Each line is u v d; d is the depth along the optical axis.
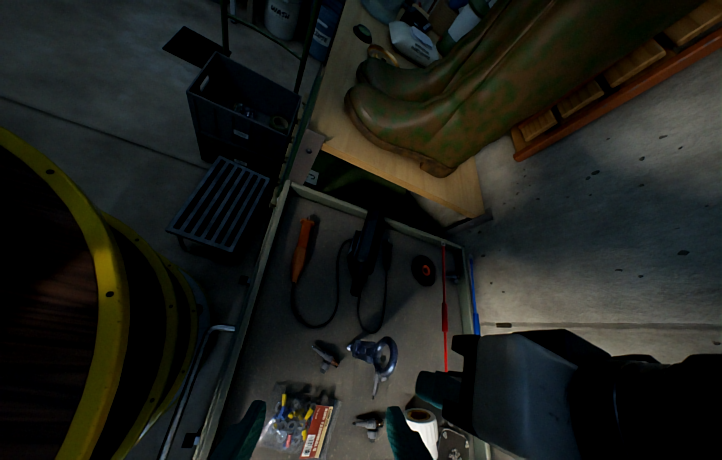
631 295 0.301
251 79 1.025
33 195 0.207
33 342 0.177
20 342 0.175
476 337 0.124
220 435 0.235
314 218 0.381
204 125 0.949
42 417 0.167
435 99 0.388
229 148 1.060
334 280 0.357
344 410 0.297
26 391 0.168
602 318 0.318
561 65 0.278
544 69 0.287
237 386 0.255
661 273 0.284
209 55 1.429
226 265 1.048
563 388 0.093
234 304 1.006
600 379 0.088
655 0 0.219
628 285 0.306
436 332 0.415
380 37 0.618
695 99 0.300
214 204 0.906
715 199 0.264
